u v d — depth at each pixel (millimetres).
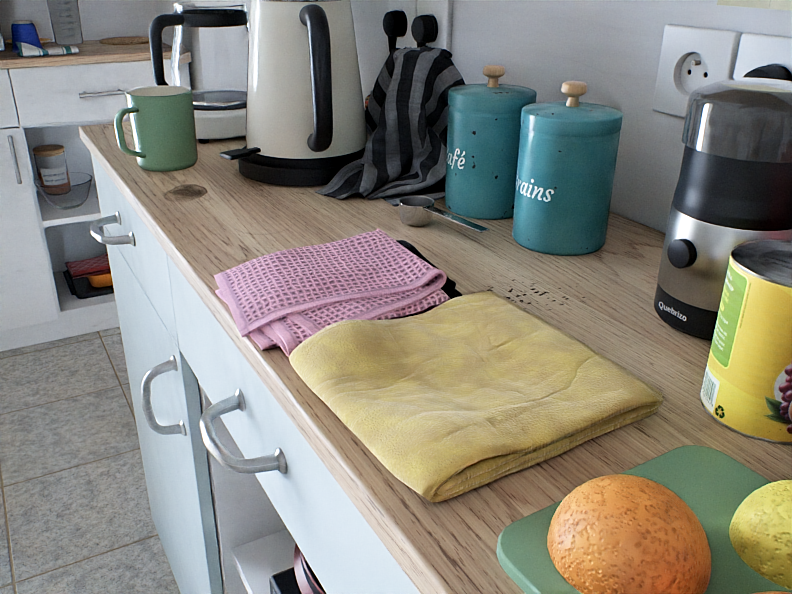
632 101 780
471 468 397
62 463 1848
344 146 914
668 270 562
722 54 664
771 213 503
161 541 1471
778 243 463
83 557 1565
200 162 1006
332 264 621
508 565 346
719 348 455
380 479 411
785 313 412
